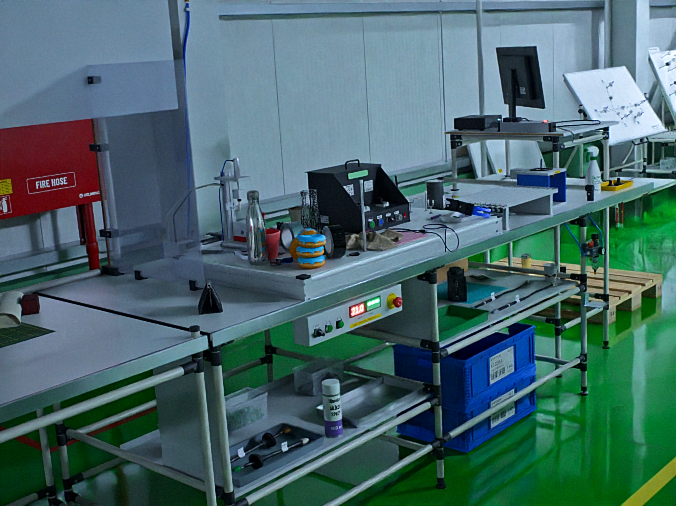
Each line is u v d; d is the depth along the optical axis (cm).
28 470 418.1
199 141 550.8
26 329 291.3
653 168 998.9
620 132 888.9
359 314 326.3
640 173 1001.0
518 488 373.0
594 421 432.7
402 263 342.7
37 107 330.3
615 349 528.7
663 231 827.7
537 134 468.6
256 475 303.6
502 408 407.0
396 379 377.7
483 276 468.8
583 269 450.8
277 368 532.4
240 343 582.7
